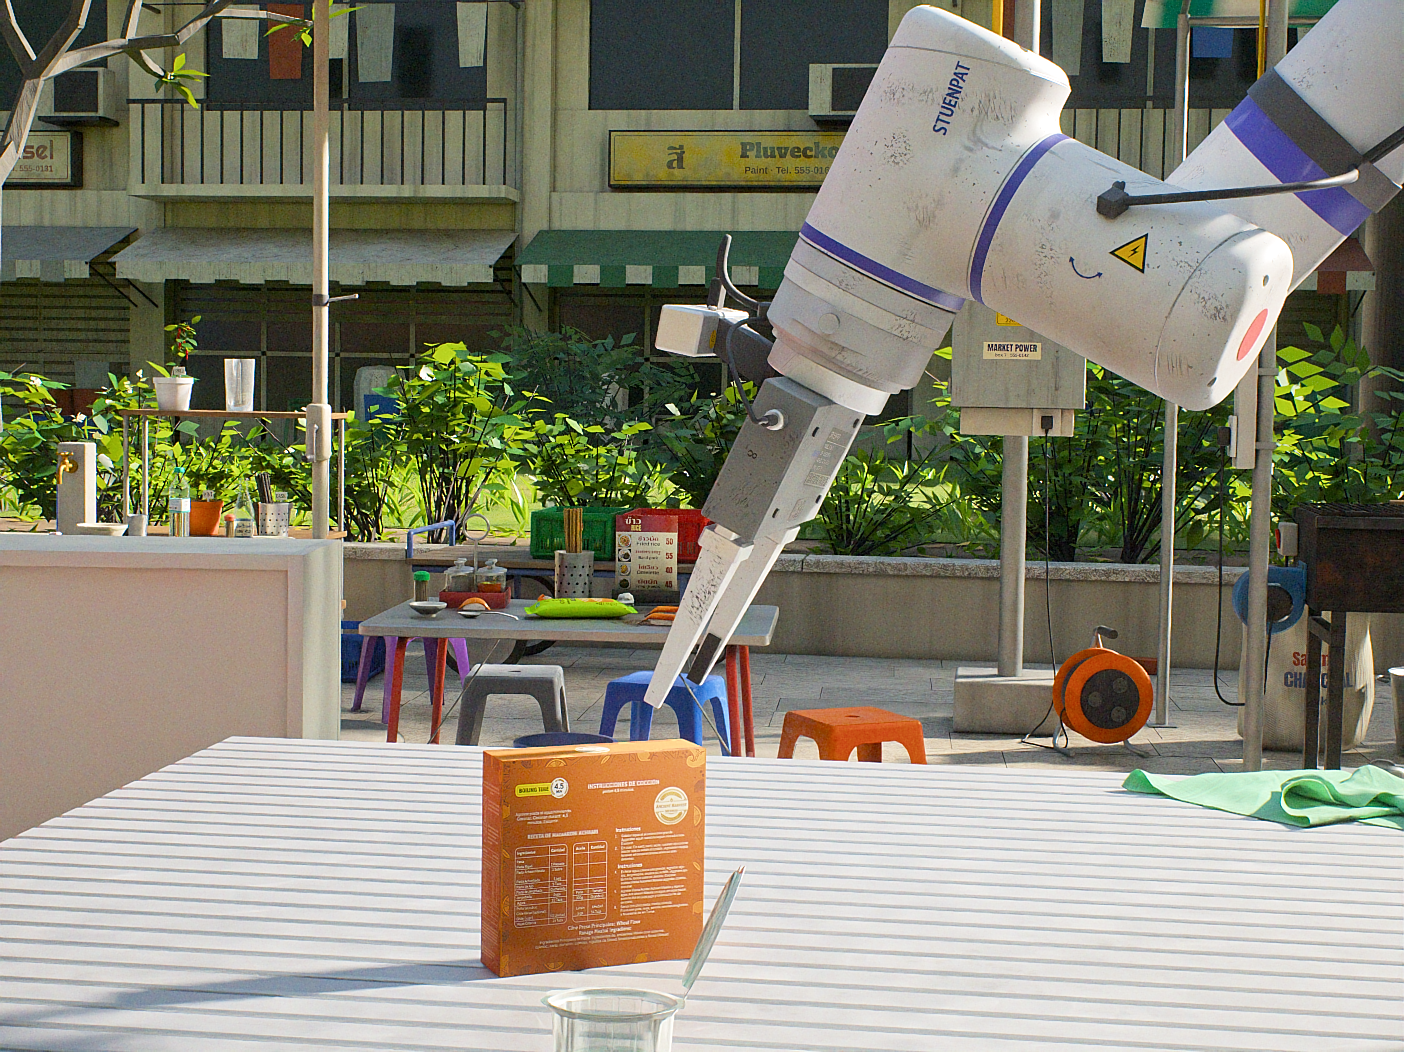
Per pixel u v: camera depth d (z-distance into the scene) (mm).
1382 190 1167
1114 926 1360
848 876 1489
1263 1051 1110
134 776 3476
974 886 1463
